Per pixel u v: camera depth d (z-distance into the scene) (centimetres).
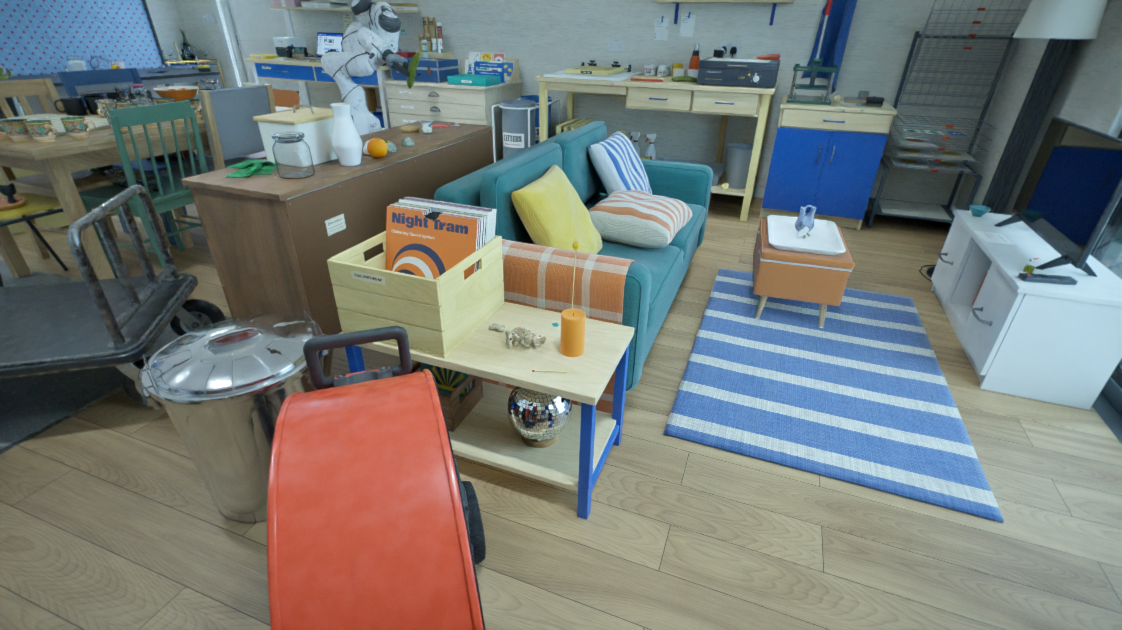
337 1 508.7
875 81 386.9
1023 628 130.7
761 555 146.5
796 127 367.2
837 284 240.8
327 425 78.1
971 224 256.3
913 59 364.7
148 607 131.1
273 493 68.4
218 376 131.1
